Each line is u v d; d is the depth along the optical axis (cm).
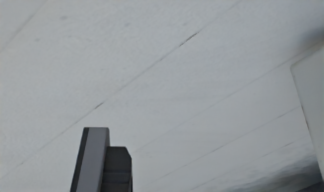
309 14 56.6
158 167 100.5
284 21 57.0
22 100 60.9
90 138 17.3
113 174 16.7
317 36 61.6
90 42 52.2
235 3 50.5
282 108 83.8
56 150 80.2
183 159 98.8
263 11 54.4
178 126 82.7
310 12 56.2
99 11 47.7
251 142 99.9
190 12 50.5
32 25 47.7
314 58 58.6
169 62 61.0
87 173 16.1
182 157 97.5
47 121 67.6
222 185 130.1
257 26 57.0
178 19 51.3
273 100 80.0
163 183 115.0
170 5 48.9
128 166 17.0
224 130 88.2
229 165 111.5
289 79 73.8
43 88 59.2
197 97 71.5
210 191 133.6
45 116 66.1
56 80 58.1
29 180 91.1
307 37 61.4
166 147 90.8
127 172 16.8
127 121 74.8
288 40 61.2
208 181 120.5
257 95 77.0
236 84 69.9
